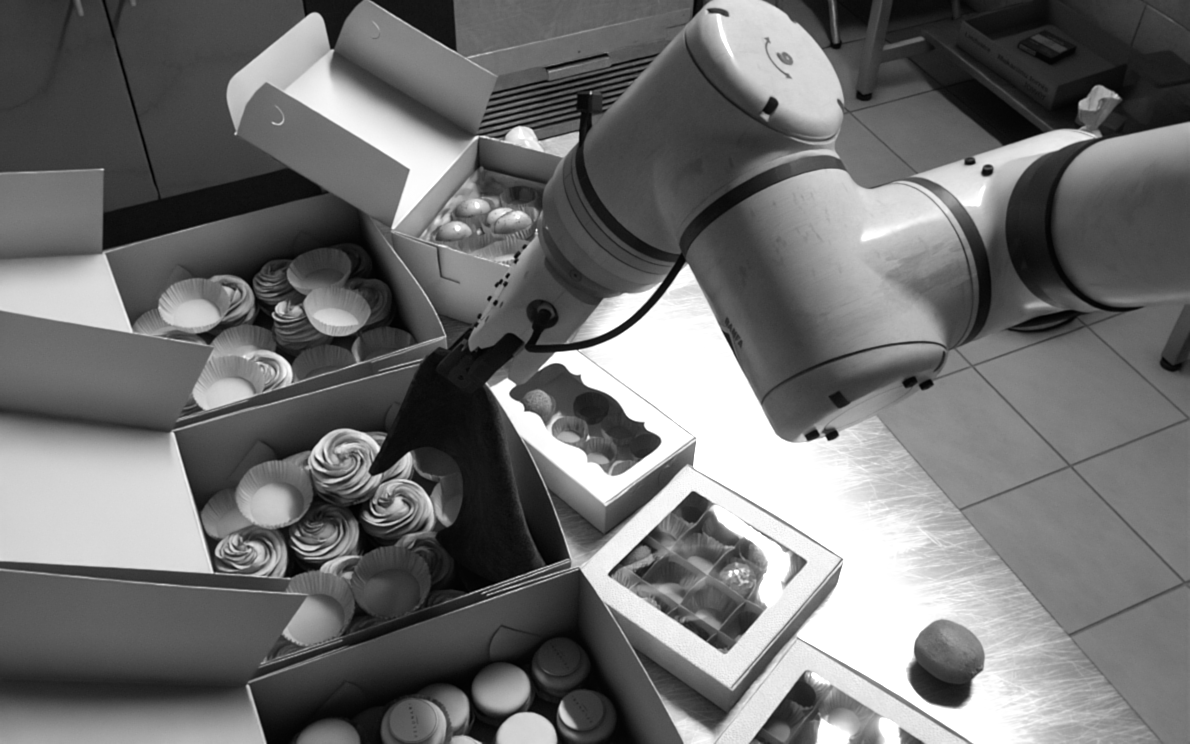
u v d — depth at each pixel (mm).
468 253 1328
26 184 1133
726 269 655
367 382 1103
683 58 660
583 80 2993
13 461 931
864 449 1195
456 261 1254
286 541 1104
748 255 645
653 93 678
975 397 2511
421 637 932
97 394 990
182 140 2604
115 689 813
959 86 3339
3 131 2426
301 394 1109
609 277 751
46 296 1150
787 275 635
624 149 696
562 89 3091
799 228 638
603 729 948
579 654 991
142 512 960
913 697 1005
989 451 2408
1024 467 2381
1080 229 604
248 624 835
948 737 941
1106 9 3181
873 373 617
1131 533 2272
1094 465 2388
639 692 916
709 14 658
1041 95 2974
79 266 1194
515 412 1162
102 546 914
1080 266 613
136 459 1002
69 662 787
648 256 731
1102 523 2287
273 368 1201
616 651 939
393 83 1384
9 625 743
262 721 919
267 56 1287
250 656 859
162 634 805
